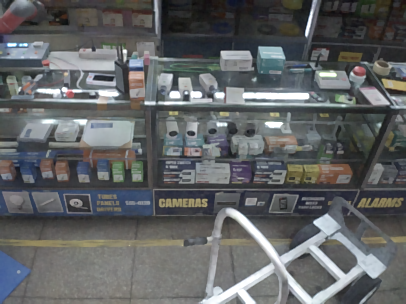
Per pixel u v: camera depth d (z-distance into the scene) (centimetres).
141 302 220.7
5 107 197.8
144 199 247.3
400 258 250.1
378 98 214.0
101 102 199.3
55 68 218.5
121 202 248.2
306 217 271.2
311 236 231.2
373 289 217.9
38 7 192.2
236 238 256.5
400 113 211.4
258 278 204.9
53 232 252.9
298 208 259.7
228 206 255.4
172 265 239.3
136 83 196.7
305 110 207.4
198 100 205.3
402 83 229.0
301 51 352.0
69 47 337.1
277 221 268.8
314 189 248.4
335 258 248.8
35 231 252.7
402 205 263.0
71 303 217.7
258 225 265.4
